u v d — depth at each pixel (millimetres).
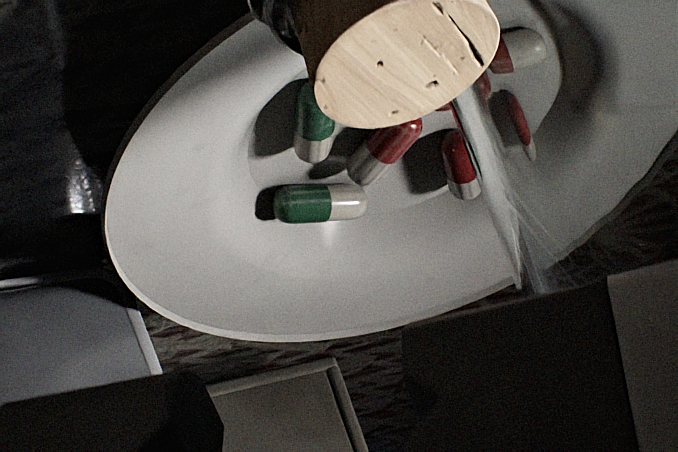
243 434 363
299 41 127
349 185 309
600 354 69
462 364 71
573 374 69
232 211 298
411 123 293
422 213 326
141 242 292
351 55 122
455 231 327
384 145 295
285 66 264
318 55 122
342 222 322
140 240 291
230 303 318
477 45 126
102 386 79
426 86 129
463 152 304
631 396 67
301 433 365
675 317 70
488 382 70
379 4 119
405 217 326
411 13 120
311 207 304
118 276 315
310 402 369
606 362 69
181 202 286
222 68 259
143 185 278
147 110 260
